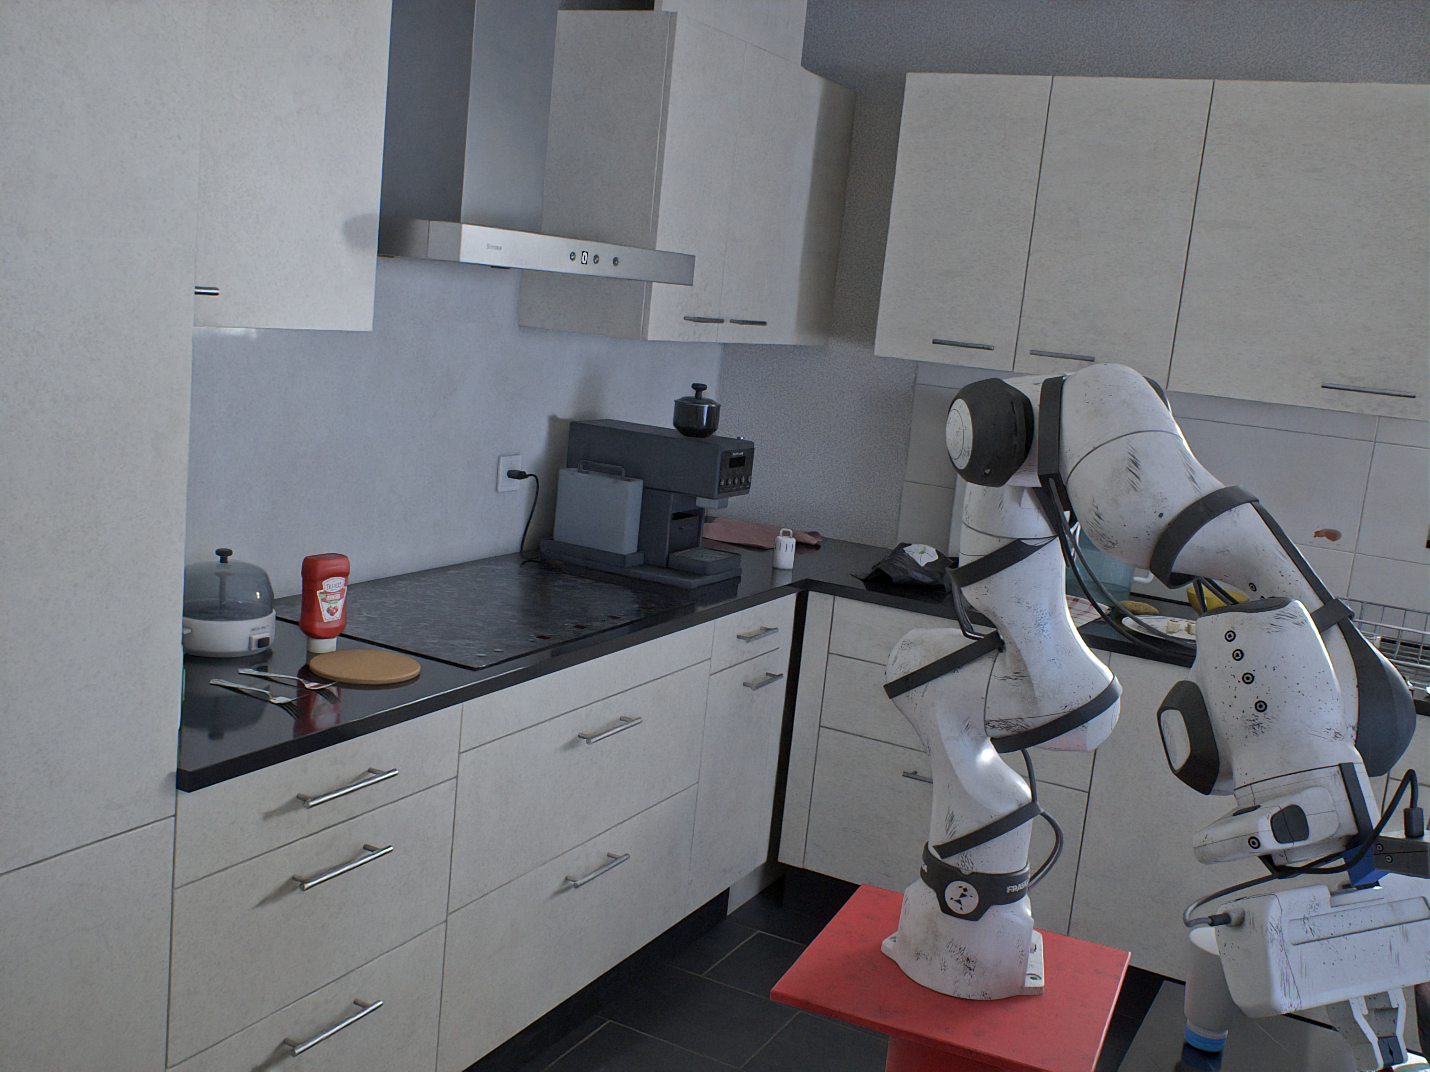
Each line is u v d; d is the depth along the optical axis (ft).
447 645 8.477
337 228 7.538
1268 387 10.685
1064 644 4.952
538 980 9.113
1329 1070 4.563
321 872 7.082
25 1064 5.696
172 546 5.911
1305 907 3.084
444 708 7.635
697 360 13.636
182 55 5.547
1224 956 3.100
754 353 13.940
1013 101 11.348
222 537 8.740
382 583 9.956
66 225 5.227
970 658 5.080
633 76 10.330
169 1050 6.376
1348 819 3.147
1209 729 3.436
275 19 6.935
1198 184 10.812
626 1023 10.228
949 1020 4.991
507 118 9.077
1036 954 5.511
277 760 6.573
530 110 9.271
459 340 10.433
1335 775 3.179
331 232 7.504
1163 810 10.591
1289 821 3.112
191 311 5.794
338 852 7.171
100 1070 6.043
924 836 11.505
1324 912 3.124
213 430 8.535
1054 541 4.860
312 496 9.366
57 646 5.498
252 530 8.948
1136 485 3.928
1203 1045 4.586
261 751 6.472
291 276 7.308
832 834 11.888
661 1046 9.968
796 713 11.928
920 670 5.134
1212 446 12.013
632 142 10.390
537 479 11.099
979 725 5.099
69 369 5.339
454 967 8.252
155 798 6.058
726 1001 10.690
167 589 5.926
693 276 10.073
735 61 10.959
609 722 9.359
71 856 5.723
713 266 11.197
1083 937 10.976
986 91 11.439
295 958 7.019
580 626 9.253
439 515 10.570
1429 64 11.007
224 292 6.941
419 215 8.988
